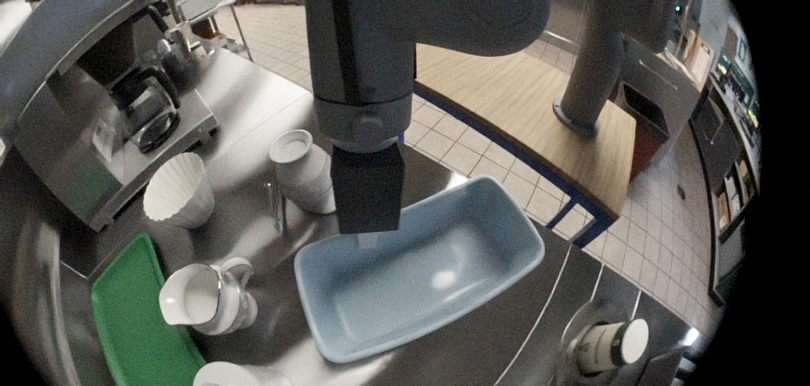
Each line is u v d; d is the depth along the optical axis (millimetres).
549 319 206
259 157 464
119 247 333
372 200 190
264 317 262
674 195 873
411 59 155
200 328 187
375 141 150
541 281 244
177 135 485
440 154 1577
